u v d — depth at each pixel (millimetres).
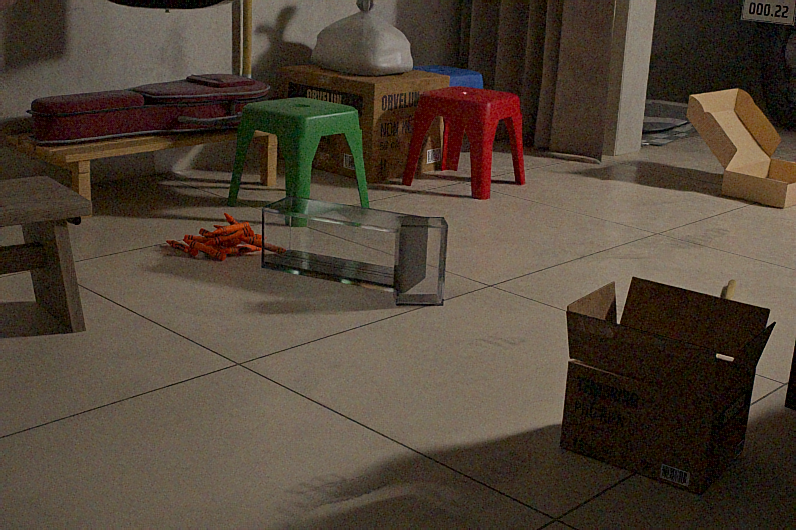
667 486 1351
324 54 2935
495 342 1795
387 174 2872
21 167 2548
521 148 2867
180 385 1575
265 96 2711
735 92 3090
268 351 1714
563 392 1613
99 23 2606
